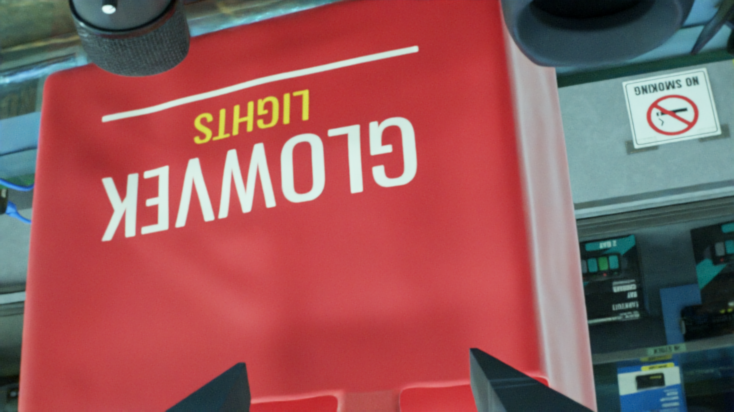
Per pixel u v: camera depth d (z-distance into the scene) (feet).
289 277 1.783
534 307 1.644
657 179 5.631
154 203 1.937
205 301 1.830
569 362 1.801
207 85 1.995
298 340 1.735
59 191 2.010
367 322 1.720
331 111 1.875
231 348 1.775
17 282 6.704
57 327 1.903
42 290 1.939
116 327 1.871
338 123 1.859
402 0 1.920
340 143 1.840
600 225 5.749
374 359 1.680
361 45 1.911
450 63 1.842
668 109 5.754
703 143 5.631
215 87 1.986
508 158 1.738
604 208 5.685
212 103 1.974
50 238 1.976
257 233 1.830
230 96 1.964
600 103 5.885
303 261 1.787
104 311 1.890
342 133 1.848
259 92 1.941
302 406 2.083
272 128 1.898
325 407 2.070
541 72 2.039
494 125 1.765
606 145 5.784
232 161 1.899
